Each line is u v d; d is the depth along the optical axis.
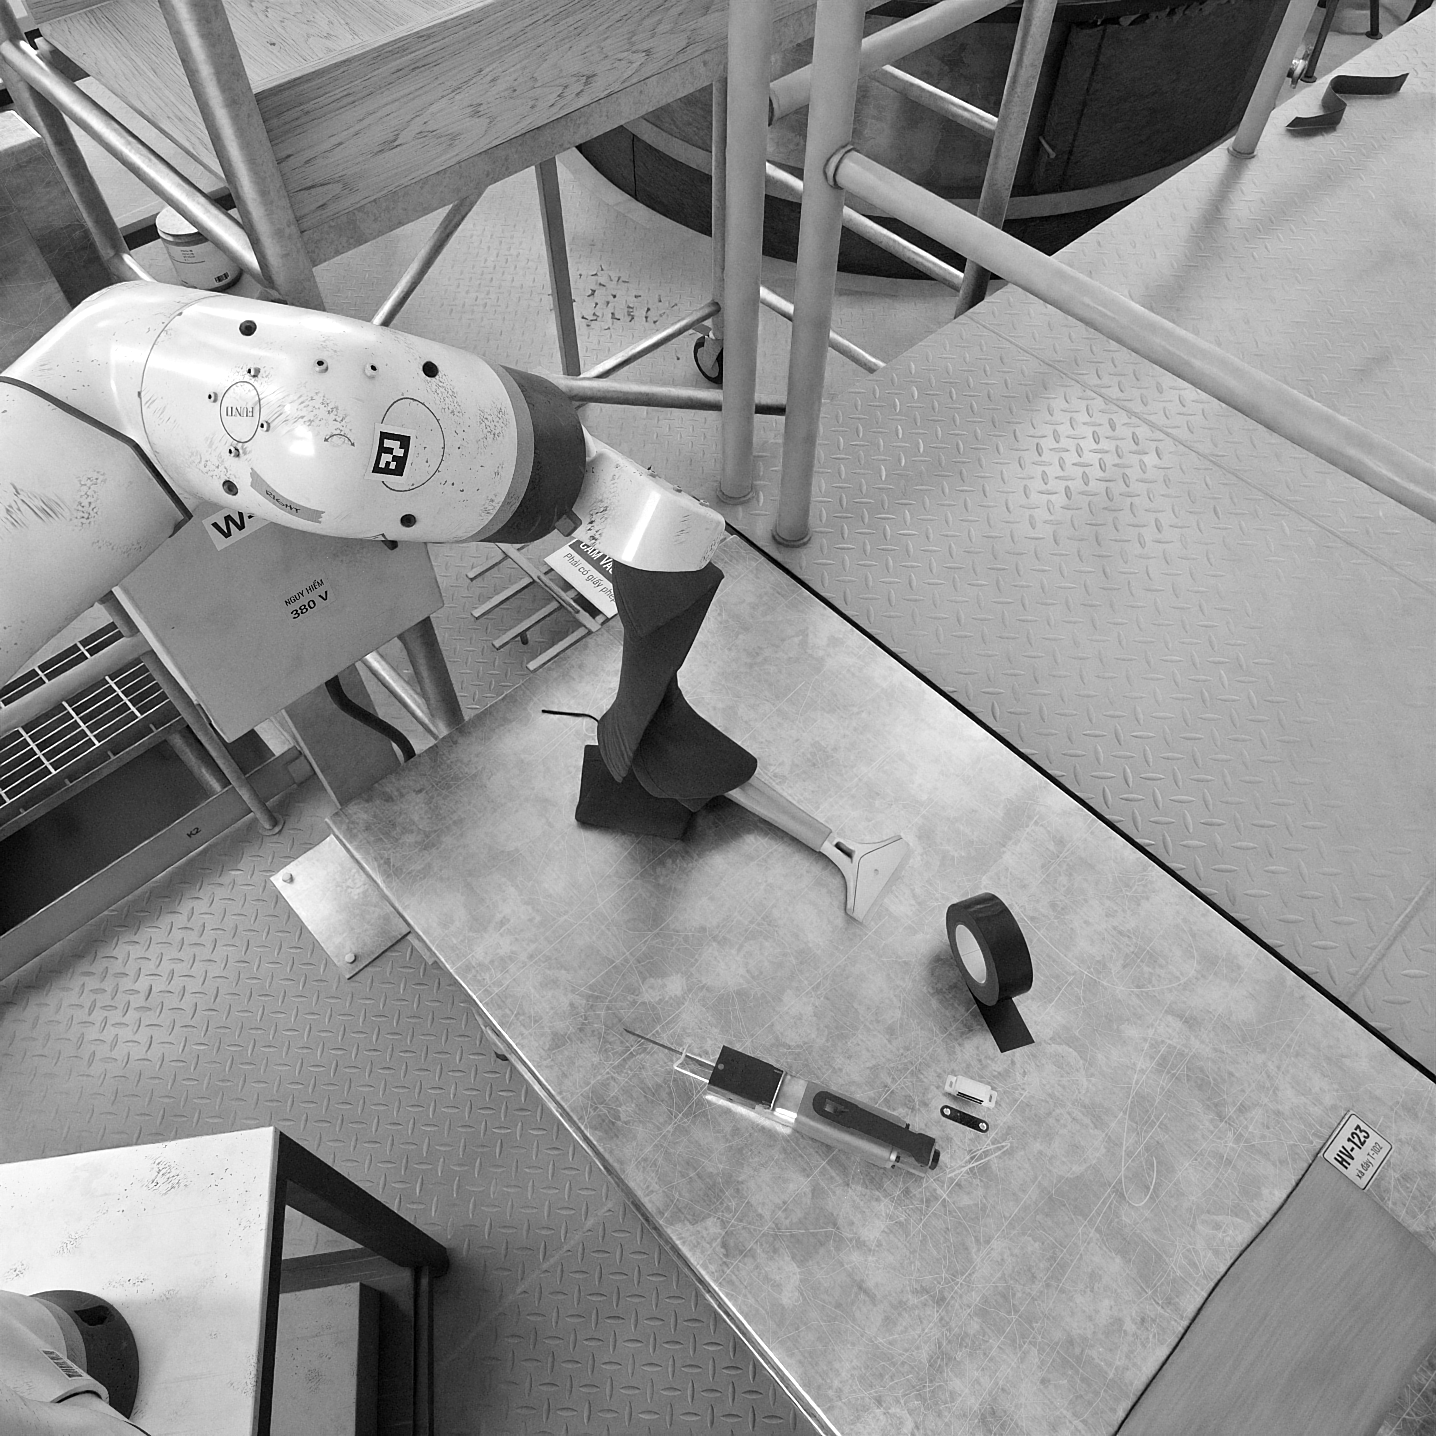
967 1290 0.890
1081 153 2.808
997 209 1.800
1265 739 1.289
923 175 2.874
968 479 1.529
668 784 1.094
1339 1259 0.898
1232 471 1.543
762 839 1.120
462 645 2.261
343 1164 1.691
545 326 2.851
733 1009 1.020
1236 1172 0.942
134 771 2.432
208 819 1.957
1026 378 1.651
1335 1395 0.843
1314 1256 0.898
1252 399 0.837
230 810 1.983
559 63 1.108
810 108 0.991
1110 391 1.636
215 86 0.849
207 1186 0.939
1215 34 2.686
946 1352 0.865
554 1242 1.632
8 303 0.827
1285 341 1.707
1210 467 1.547
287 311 0.497
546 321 2.863
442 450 0.514
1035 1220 0.920
